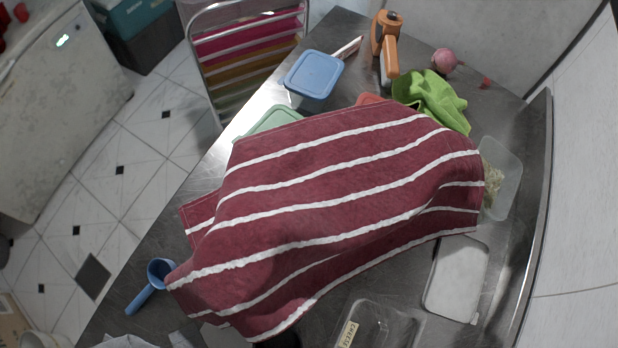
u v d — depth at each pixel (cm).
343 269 50.3
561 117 55.7
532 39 63.6
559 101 58.7
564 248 38.3
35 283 118.8
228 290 36.4
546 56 64.1
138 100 173.1
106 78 143.7
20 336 83.8
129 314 44.0
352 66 71.9
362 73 71.0
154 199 145.4
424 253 52.3
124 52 166.5
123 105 171.4
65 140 134.7
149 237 52.0
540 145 56.2
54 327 109.9
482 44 76.1
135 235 136.5
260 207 43.4
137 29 157.1
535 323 35.8
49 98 113.4
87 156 154.8
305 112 65.2
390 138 54.1
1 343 75.7
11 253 123.8
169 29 179.7
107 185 147.4
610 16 37.5
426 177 48.2
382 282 50.0
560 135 53.9
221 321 43.4
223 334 45.2
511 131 65.7
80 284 122.4
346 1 222.6
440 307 47.4
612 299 21.5
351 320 46.9
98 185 147.1
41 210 137.9
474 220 51.5
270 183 48.4
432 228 53.8
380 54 69.2
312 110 65.5
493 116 67.4
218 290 36.3
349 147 52.7
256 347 39.9
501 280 48.4
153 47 174.9
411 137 53.6
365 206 48.0
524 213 52.0
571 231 38.3
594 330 22.0
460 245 52.6
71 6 100.4
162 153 157.1
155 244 51.5
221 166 59.0
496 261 51.4
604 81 39.5
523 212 52.5
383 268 51.1
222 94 115.2
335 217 46.9
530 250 43.9
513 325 37.8
